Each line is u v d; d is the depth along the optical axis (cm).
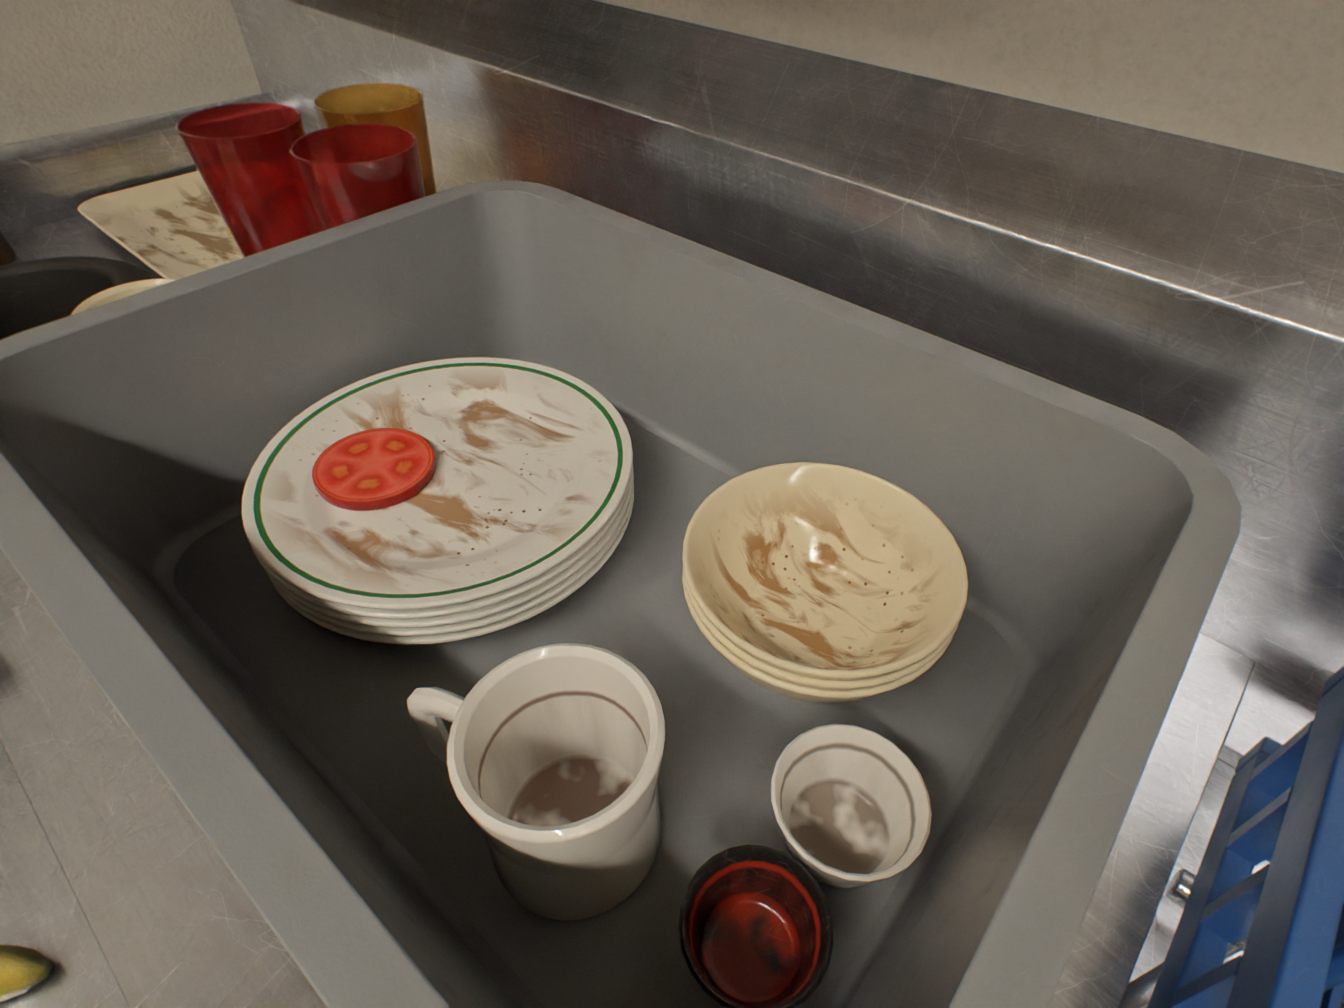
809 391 45.6
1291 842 26.5
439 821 34.4
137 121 82.6
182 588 43.8
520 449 48.1
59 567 27.2
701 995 29.6
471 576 38.9
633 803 26.0
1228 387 36.4
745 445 51.0
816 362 44.4
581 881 28.7
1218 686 41.3
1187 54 35.3
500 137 64.9
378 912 19.8
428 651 41.1
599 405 49.7
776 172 47.6
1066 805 21.7
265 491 43.0
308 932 18.8
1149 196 37.0
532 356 61.3
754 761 36.9
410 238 51.2
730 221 52.3
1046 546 40.0
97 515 41.0
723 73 50.2
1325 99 32.9
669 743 37.5
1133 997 40.2
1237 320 34.7
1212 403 37.3
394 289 51.6
